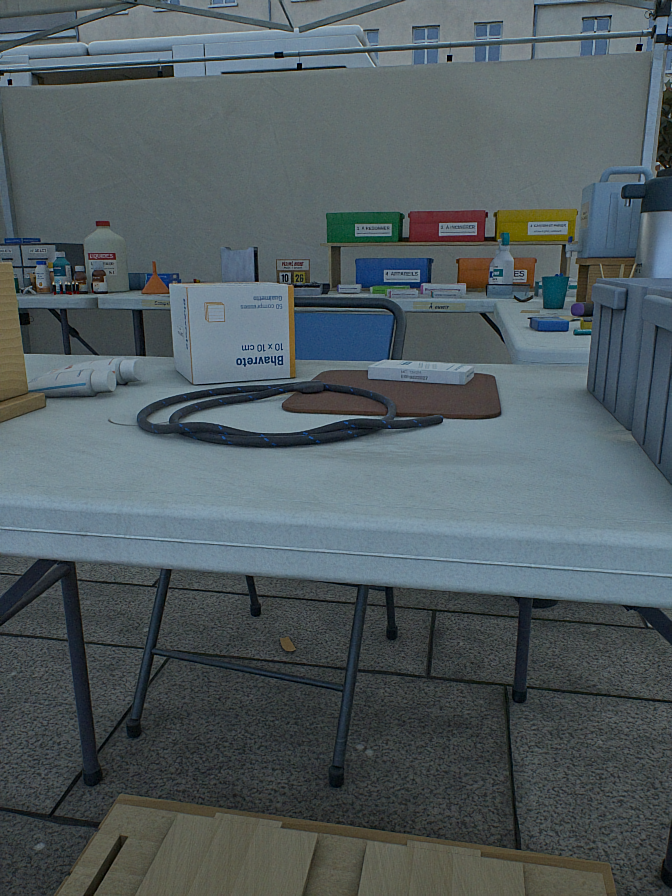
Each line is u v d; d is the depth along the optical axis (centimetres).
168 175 328.5
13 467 49.5
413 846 95.6
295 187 319.5
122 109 324.2
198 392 72.3
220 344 80.2
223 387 74.4
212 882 90.3
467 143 301.9
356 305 142.6
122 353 356.1
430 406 66.7
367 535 39.8
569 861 97.4
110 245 285.5
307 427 60.5
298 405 67.4
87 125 328.9
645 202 171.6
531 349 111.7
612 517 39.5
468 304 234.2
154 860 93.6
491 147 302.1
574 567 38.0
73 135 331.1
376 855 94.2
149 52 414.2
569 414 64.9
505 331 147.4
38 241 326.9
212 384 81.1
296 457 51.5
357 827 103.4
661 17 271.1
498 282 254.2
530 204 305.6
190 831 98.3
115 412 66.8
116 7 308.8
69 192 339.1
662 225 168.5
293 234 325.3
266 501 42.3
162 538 42.3
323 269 327.2
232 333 80.4
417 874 91.3
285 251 328.0
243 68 407.1
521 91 292.3
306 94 308.1
